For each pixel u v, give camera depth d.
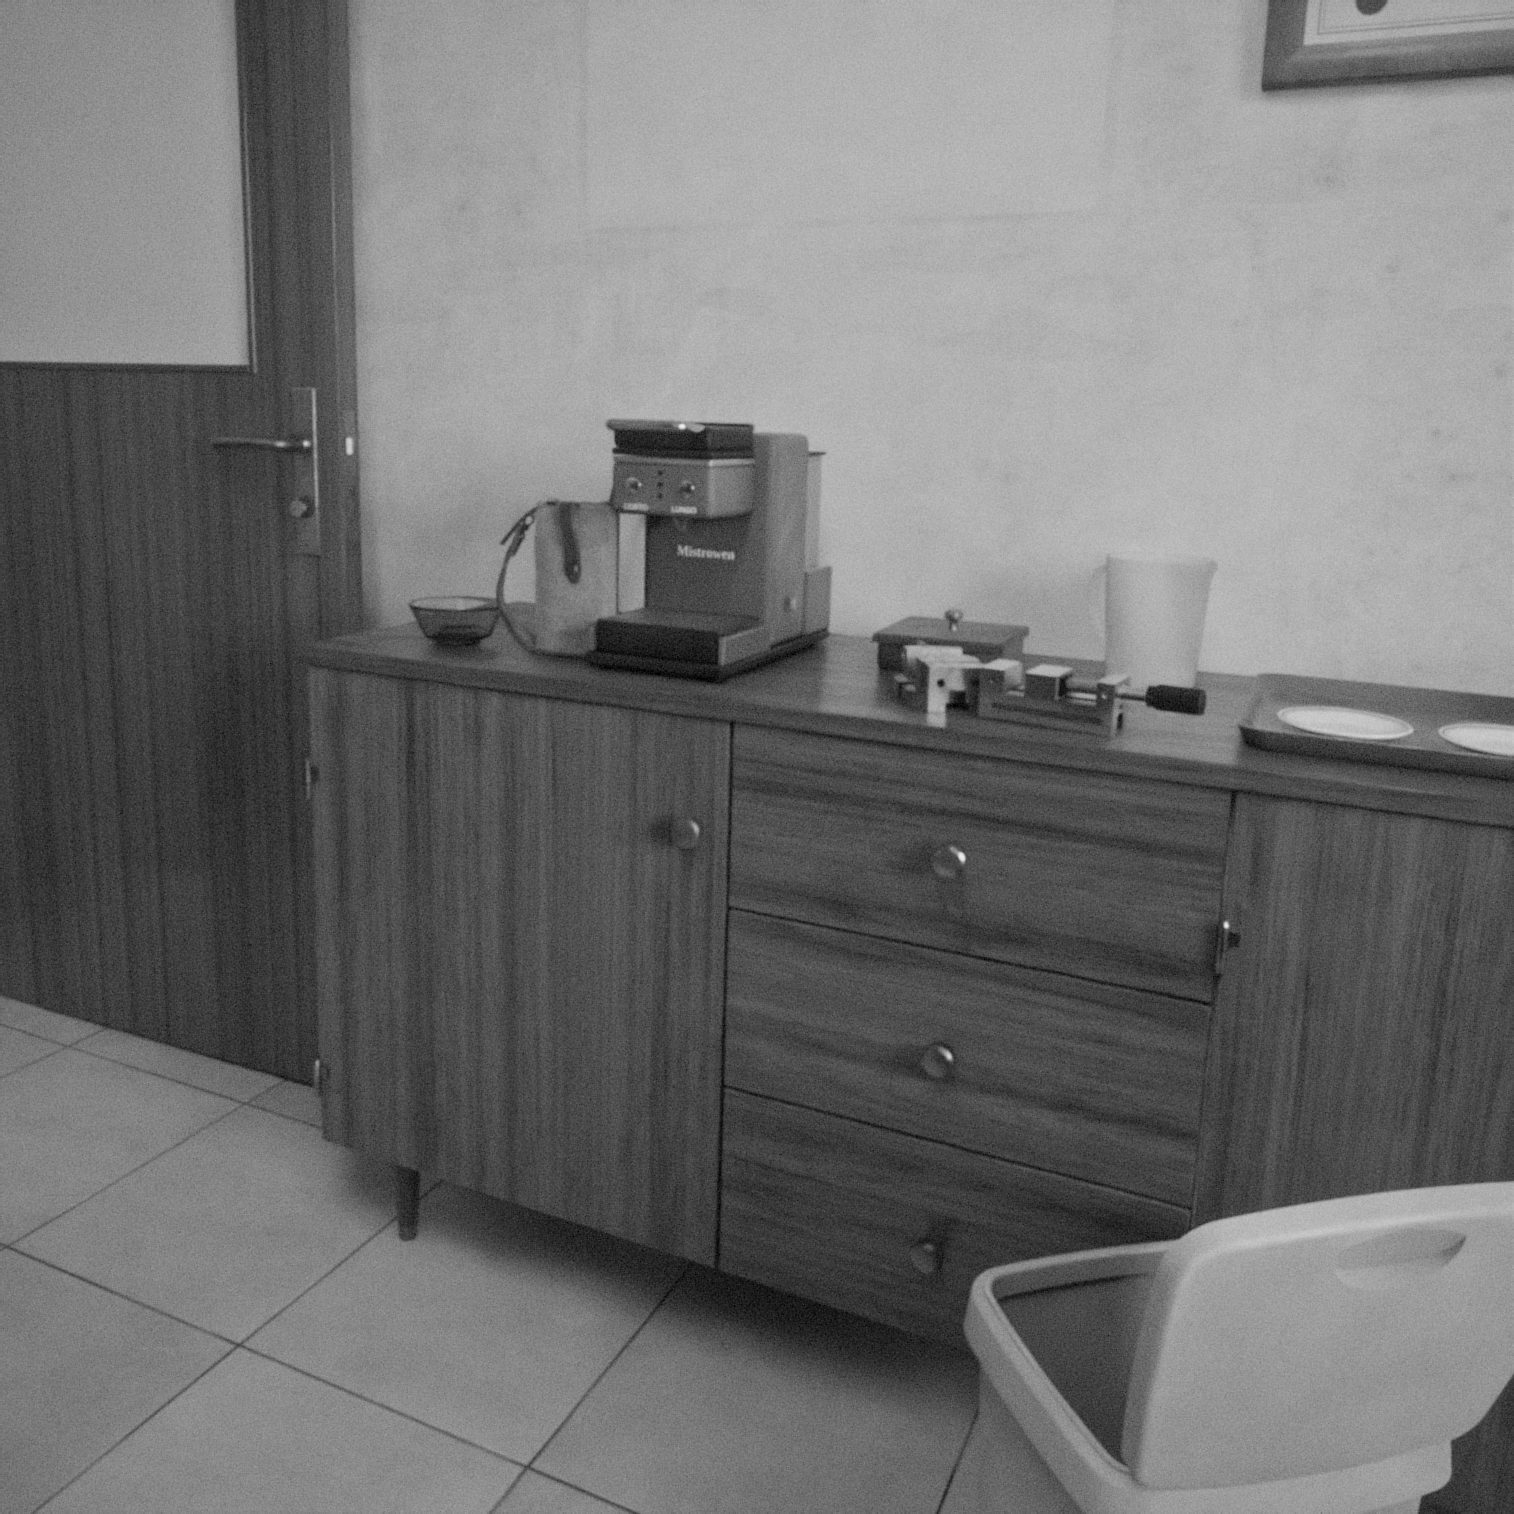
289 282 1.861
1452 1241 0.780
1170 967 1.169
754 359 1.743
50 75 2.009
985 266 1.597
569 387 1.869
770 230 1.707
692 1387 1.475
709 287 1.755
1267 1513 0.854
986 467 1.634
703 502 1.364
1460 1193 0.779
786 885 1.320
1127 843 1.168
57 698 2.189
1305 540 1.493
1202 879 1.145
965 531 1.658
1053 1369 1.086
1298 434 1.479
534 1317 1.581
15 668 2.219
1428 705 1.351
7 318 2.127
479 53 1.849
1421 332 1.413
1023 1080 1.244
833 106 1.647
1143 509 1.562
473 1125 1.545
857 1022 1.310
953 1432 1.421
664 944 1.393
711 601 1.502
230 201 1.906
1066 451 1.590
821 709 1.277
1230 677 1.503
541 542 1.488
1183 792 1.141
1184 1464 0.821
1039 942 1.217
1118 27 1.493
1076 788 1.180
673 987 1.397
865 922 1.289
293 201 1.837
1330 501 1.476
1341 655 1.495
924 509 1.676
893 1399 1.466
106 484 2.067
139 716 2.117
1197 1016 1.165
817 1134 1.349
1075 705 1.210
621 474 1.400
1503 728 1.198
